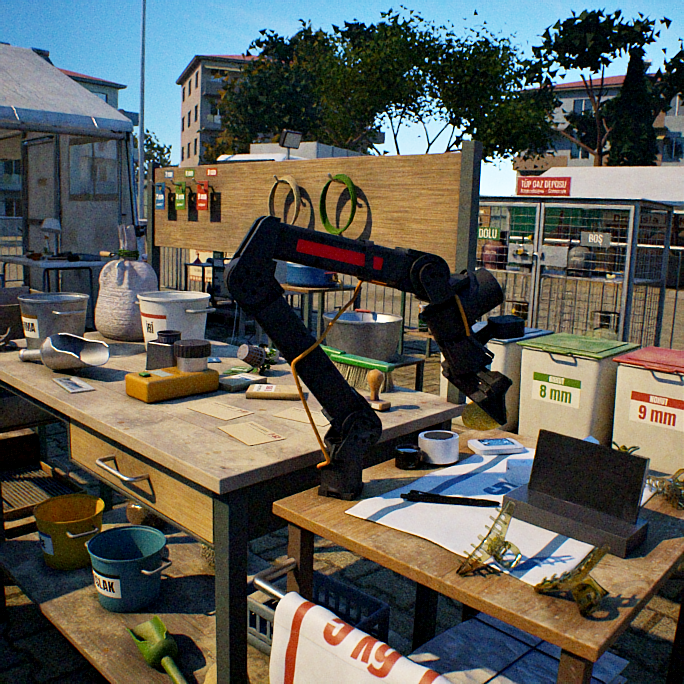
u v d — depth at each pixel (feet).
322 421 3.907
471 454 3.831
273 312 2.915
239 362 5.434
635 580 2.452
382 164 4.673
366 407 3.096
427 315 3.154
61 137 21.766
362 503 3.071
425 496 3.115
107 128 17.895
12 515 6.880
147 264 6.289
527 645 3.606
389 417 4.054
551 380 8.414
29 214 24.203
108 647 4.639
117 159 19.416
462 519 2.956
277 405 4.220
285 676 2.697
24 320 5.418
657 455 7.582
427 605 4.616
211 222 6.104
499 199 15.228
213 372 4.447
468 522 2.927
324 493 3.164
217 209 6.024
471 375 3.308
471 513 3.015
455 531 2.829
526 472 3.378
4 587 6.028
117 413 3.897
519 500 2.958
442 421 4.258
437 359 19.189
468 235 4.220
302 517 2.945
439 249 4.414
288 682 2.694
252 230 3.046
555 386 8.386
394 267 3.022
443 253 4.395
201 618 5.075
